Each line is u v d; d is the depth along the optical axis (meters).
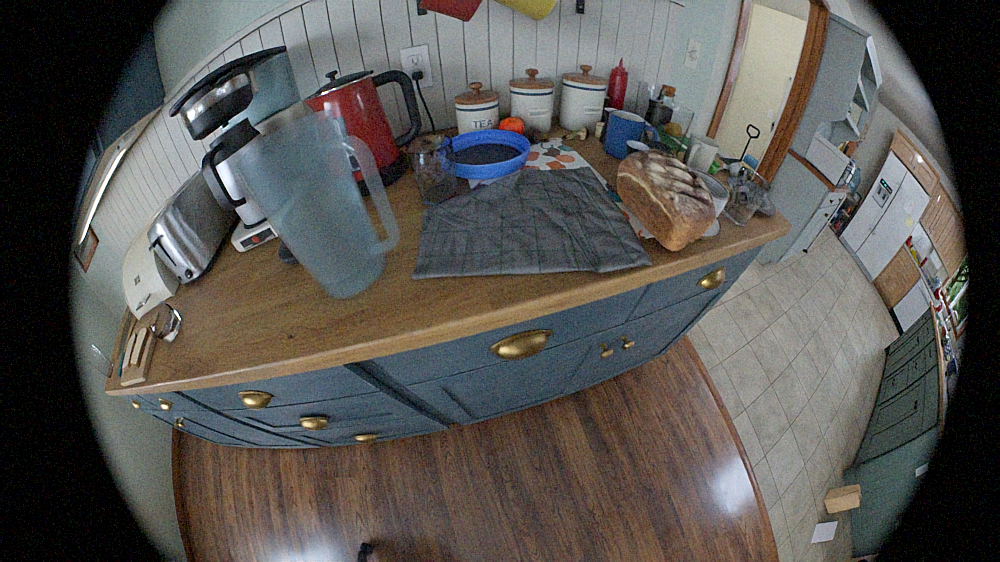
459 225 0.373
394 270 0.326
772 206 0.441
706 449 0.875
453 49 0.471
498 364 0.483
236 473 0.641
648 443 0.933
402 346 0.286
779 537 0.452
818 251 1.753
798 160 1.000
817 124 0.743
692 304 0.620
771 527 0.515
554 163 0.491
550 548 0.685
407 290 0.307
